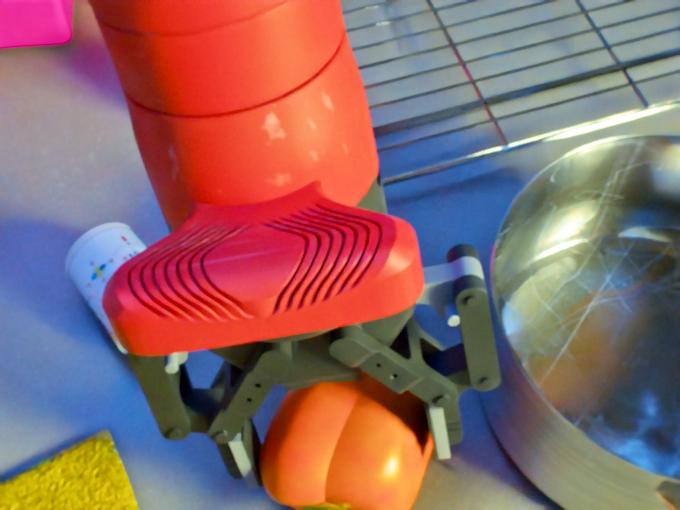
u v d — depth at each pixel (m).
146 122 0.291
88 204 0.576
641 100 0.598
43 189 0.582
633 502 0.429
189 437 0.497
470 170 0.592
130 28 0.264
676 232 0.547
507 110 0.618
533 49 0.646
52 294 0.543
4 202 0.576
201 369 0.518
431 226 0.569
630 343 0.522
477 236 0.565
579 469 0.432
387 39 0.620
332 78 0.289
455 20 0.661
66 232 0.565
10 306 0.538
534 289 0.540
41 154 0.596
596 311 0.533
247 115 0.277
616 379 0.510
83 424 0.501
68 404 0.507
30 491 0.477
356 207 0.287
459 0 0.671
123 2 0.259
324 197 0.291
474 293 0.362
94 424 0.501
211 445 0.495
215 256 0.280
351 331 0.366
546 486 0.466
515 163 0.595
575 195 0.514
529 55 0.643
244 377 0.379
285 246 0.278
